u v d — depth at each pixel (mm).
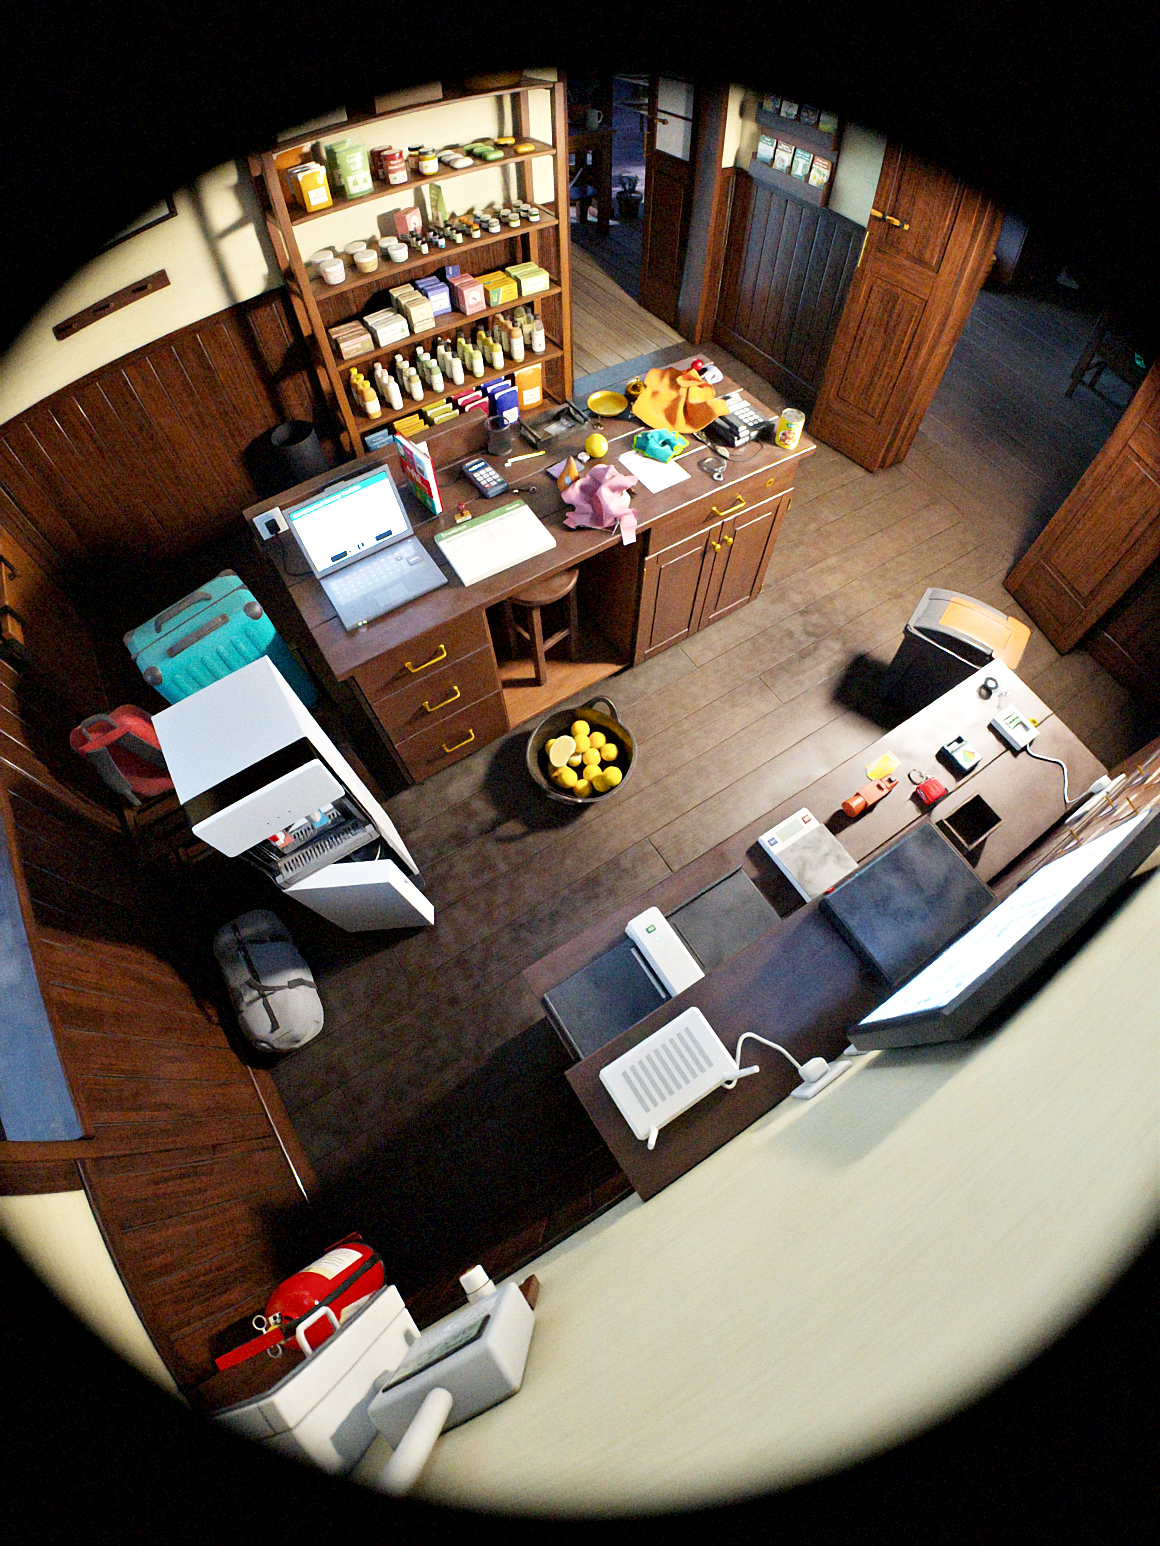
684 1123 960
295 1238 1598
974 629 2165
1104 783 1417
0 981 1206
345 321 2574
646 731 2582
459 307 2598
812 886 1444
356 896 1839
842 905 1050
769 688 2662
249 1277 1311
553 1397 452
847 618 2811
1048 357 3815
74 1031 1258
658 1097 947
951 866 1075
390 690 1884
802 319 3120
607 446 1991
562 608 2739
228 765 1357
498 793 2475
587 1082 987
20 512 2368
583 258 4267
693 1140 949
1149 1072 338
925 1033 645
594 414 2123
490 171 2345
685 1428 313
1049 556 2592
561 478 1899
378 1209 1883
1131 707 2608
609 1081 958
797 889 1468
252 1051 2020
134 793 1931
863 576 2916
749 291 3298
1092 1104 358
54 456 2289
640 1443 321
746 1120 959
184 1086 1549
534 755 2426
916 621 2245
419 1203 1891
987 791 1577
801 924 1086
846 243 2638
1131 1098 329
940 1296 292
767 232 2958
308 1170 1891
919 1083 631
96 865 1729
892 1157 507
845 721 2588
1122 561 2269
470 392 3059
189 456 2655
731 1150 891
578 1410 407
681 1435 308
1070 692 2642
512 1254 1116
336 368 2429
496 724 2377
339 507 1708
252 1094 1871
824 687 2658
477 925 2260
